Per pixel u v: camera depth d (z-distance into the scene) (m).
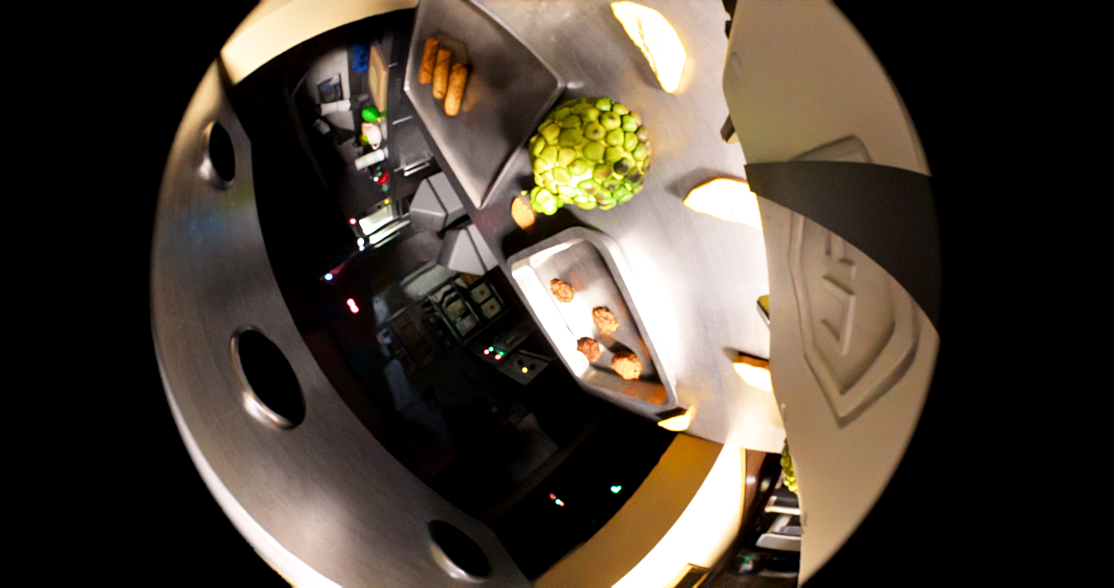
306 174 1.351
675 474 0.338
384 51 0.583
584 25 0.153
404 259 3.148
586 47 0.171
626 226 0.275
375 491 0.193
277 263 1.660
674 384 0.333
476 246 1.729
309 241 1.911
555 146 0.159
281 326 0.229
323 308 2.451
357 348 2.638
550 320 0.502
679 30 0.108
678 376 0.340
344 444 0.217
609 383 0.465
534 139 0.174
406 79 0.407
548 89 0.229
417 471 1.314
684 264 0.243
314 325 1.964
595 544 0.269
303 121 0.885
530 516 3.328
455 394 3.223
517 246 0.486
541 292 0.496
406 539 0.149
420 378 3.020
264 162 0.809
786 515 0.303
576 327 0.487
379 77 0.700
